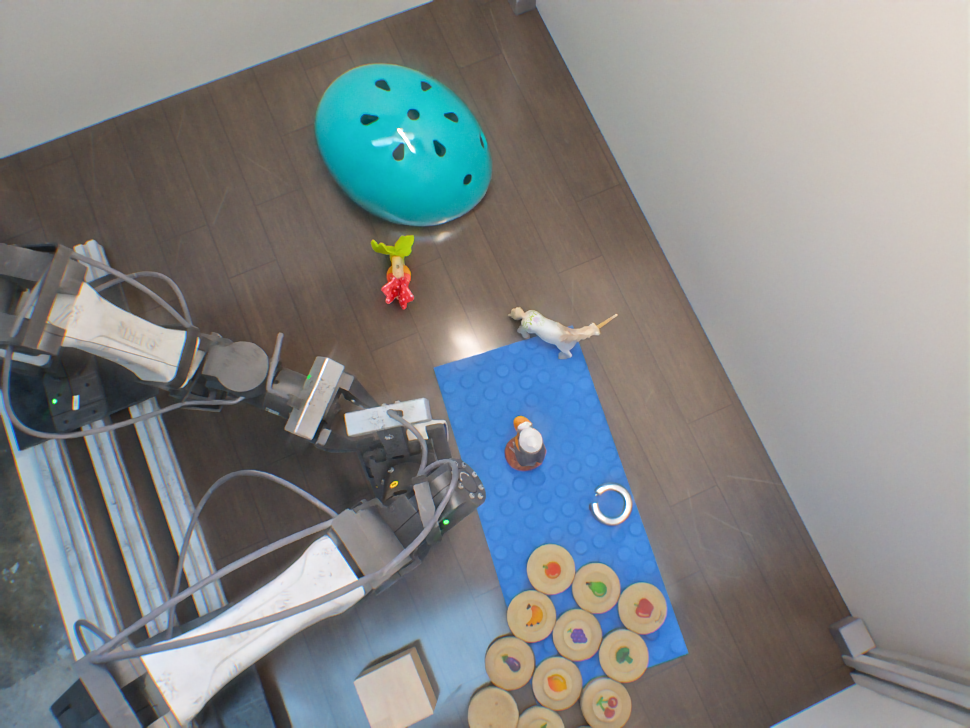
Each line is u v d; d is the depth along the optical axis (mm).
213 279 1170
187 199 1199
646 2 924
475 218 1204
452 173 1105
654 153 1080
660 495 1114
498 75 1262
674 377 1154
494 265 1187
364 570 716
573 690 1031
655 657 1060
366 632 1061
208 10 1109
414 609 1070
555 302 1176
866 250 716
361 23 1269
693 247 1084
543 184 1220
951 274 624
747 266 954
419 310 1168
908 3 554
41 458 1073
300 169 1215
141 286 815
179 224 1189
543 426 1128
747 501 1115
